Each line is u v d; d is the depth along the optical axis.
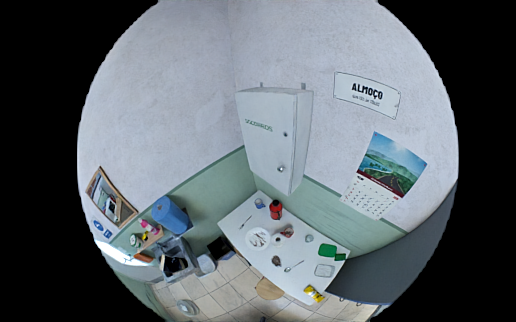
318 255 0.716
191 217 0.867
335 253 0.684
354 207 0.513
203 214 0.969
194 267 0.558
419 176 0.174
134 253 0.317
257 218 1.070
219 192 1.029
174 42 0.271
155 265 0.533
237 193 1.229
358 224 0.532
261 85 0.572
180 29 0.231
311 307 0.526
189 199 0.801
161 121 0.467
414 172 0.196
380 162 0.324
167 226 0.497
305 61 0.347
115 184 0.270
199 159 0.763
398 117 0.202
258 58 0.476
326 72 0.322
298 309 0.540
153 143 0.470
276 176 0.656
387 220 0.350
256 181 1.337
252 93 0.450
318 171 0.610
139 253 0.341
